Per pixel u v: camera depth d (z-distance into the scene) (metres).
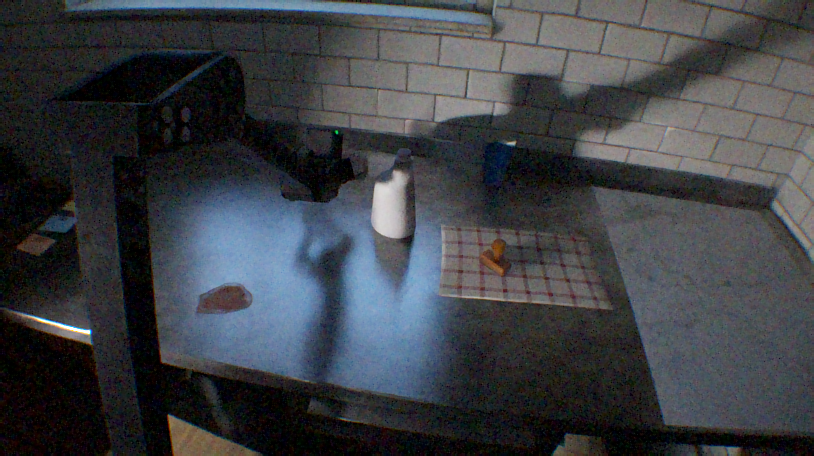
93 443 1.373
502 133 1.148
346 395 0.670
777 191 1.102
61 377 0.963
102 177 0.243
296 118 1.216
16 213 1.172
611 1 0.904
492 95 1.089
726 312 0.797
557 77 1.033
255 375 0.679
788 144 1.015
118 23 1.104
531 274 0.866
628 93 1.025
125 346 0.272
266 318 0.751
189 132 0.273
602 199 1.090
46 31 1.142
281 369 0.673
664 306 0.807
